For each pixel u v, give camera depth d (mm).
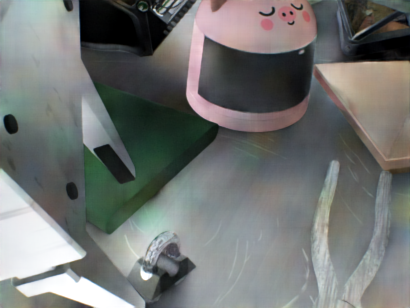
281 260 462
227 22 524
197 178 516
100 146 390
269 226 484
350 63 578
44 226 258
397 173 535
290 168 531
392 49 671
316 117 582
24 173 247
